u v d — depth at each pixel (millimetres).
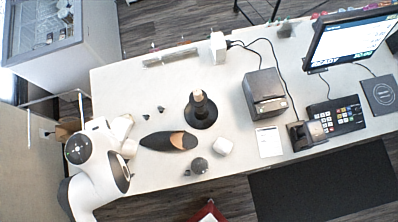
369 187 1785
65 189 498
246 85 1030
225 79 1158
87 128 629
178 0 2403
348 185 1807
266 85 984
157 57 1162
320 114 1027
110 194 505
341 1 2248
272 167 1915
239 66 1169
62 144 2026
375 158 1836
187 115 1125
